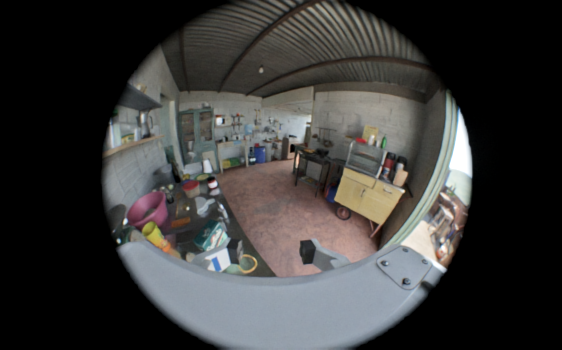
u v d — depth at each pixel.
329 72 1.179
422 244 0.719
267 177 2.767
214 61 0.833
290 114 4.095
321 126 2.003
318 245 0.076
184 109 1.729
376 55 0.443
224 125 2.451
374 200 1.090
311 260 0.072
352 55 0.624
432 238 0.684
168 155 1.852
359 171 1.162
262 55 0.891
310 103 2.422
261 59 1.013
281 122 4.005
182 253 0.237
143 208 0.282
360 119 1.406
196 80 1.229
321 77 1.426
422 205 0.510
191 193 0.541
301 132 4.896
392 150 1.153
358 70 0.883
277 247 1.127
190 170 0.823
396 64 0.386
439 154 0.324
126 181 0.197
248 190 2.169
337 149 1.897
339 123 1.714
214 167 2.622
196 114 1.769
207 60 0.753
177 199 0.509
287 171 3.207
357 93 1.258
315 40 0.551
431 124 0.432
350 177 1.297
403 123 0.890
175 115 1.389
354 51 0.548
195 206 0.498
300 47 0.712
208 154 2.381
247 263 0.295
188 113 1.791
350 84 1.268
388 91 0.868
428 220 1.114
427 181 0.486
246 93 2.629
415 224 0.566
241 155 3.463
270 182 2.544
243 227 1.337
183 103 1.633
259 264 0.299
